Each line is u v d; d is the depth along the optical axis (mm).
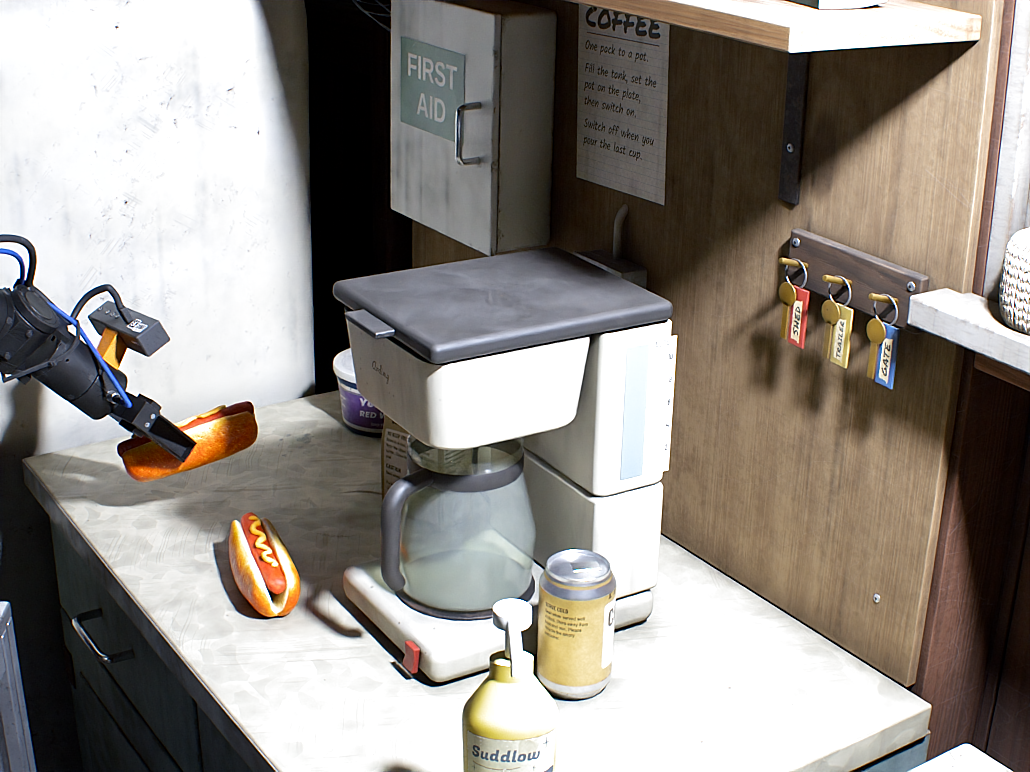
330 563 1555
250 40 1790
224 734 1321
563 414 1324
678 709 1333
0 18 1617
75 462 1751
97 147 1723
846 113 1295
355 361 1367
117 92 1715
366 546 1592
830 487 1407
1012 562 1376
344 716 1304
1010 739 1413
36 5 1640
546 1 1623
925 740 1367
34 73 1649
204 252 1849
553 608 1305
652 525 1417
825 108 1315
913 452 1310
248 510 1657
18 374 1457
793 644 1439
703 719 1319
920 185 1243
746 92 1394
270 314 1931
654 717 1320
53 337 1486
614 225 1584
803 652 1426
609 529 1390
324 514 1656
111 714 1737
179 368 1881
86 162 1722
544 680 1340
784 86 1351
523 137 1638
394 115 1778
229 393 1934
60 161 1703
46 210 1713
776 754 1273
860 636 1411
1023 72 1145
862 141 1287
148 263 1810
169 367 1873
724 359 1498
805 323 1357
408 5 1704
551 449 1422
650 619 1475
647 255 1567
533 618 1392
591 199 1628
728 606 1502
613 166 1583
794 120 1344
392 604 1407
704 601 1510
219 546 1579
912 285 1255
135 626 1568
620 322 1314
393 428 1627
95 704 1781
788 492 1458
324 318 2481
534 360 1280
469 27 1608
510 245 1676
